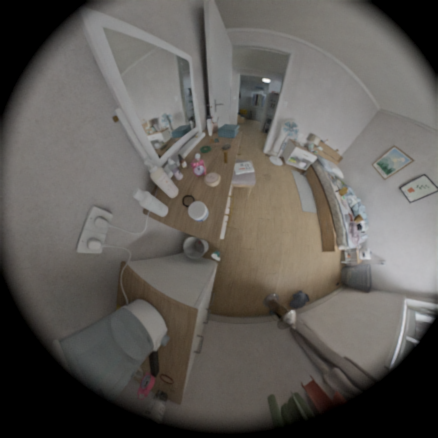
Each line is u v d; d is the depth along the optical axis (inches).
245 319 12.83
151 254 13.37
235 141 23.81
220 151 20.53
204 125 30.85
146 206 7.93
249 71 32.96
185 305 4.41
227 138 24.91
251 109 127.93
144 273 6.53
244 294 21.76
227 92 27.65
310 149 41.37
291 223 39.03
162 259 15.17
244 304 18.58
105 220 3.75
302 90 16.66
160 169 9.11
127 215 8.59
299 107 27.33
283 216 41.29
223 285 24.48
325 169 39.98
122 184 7.37
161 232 18.40
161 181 9.69
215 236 10.84
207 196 13.90
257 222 40.00
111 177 5.20
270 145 63.33
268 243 34.55
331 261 21.80
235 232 37.60
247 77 54.72
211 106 22.15
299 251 30.55
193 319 3.08
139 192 6.72
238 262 30.49
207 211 11.80
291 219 40.21
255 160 63.88
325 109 17.99
